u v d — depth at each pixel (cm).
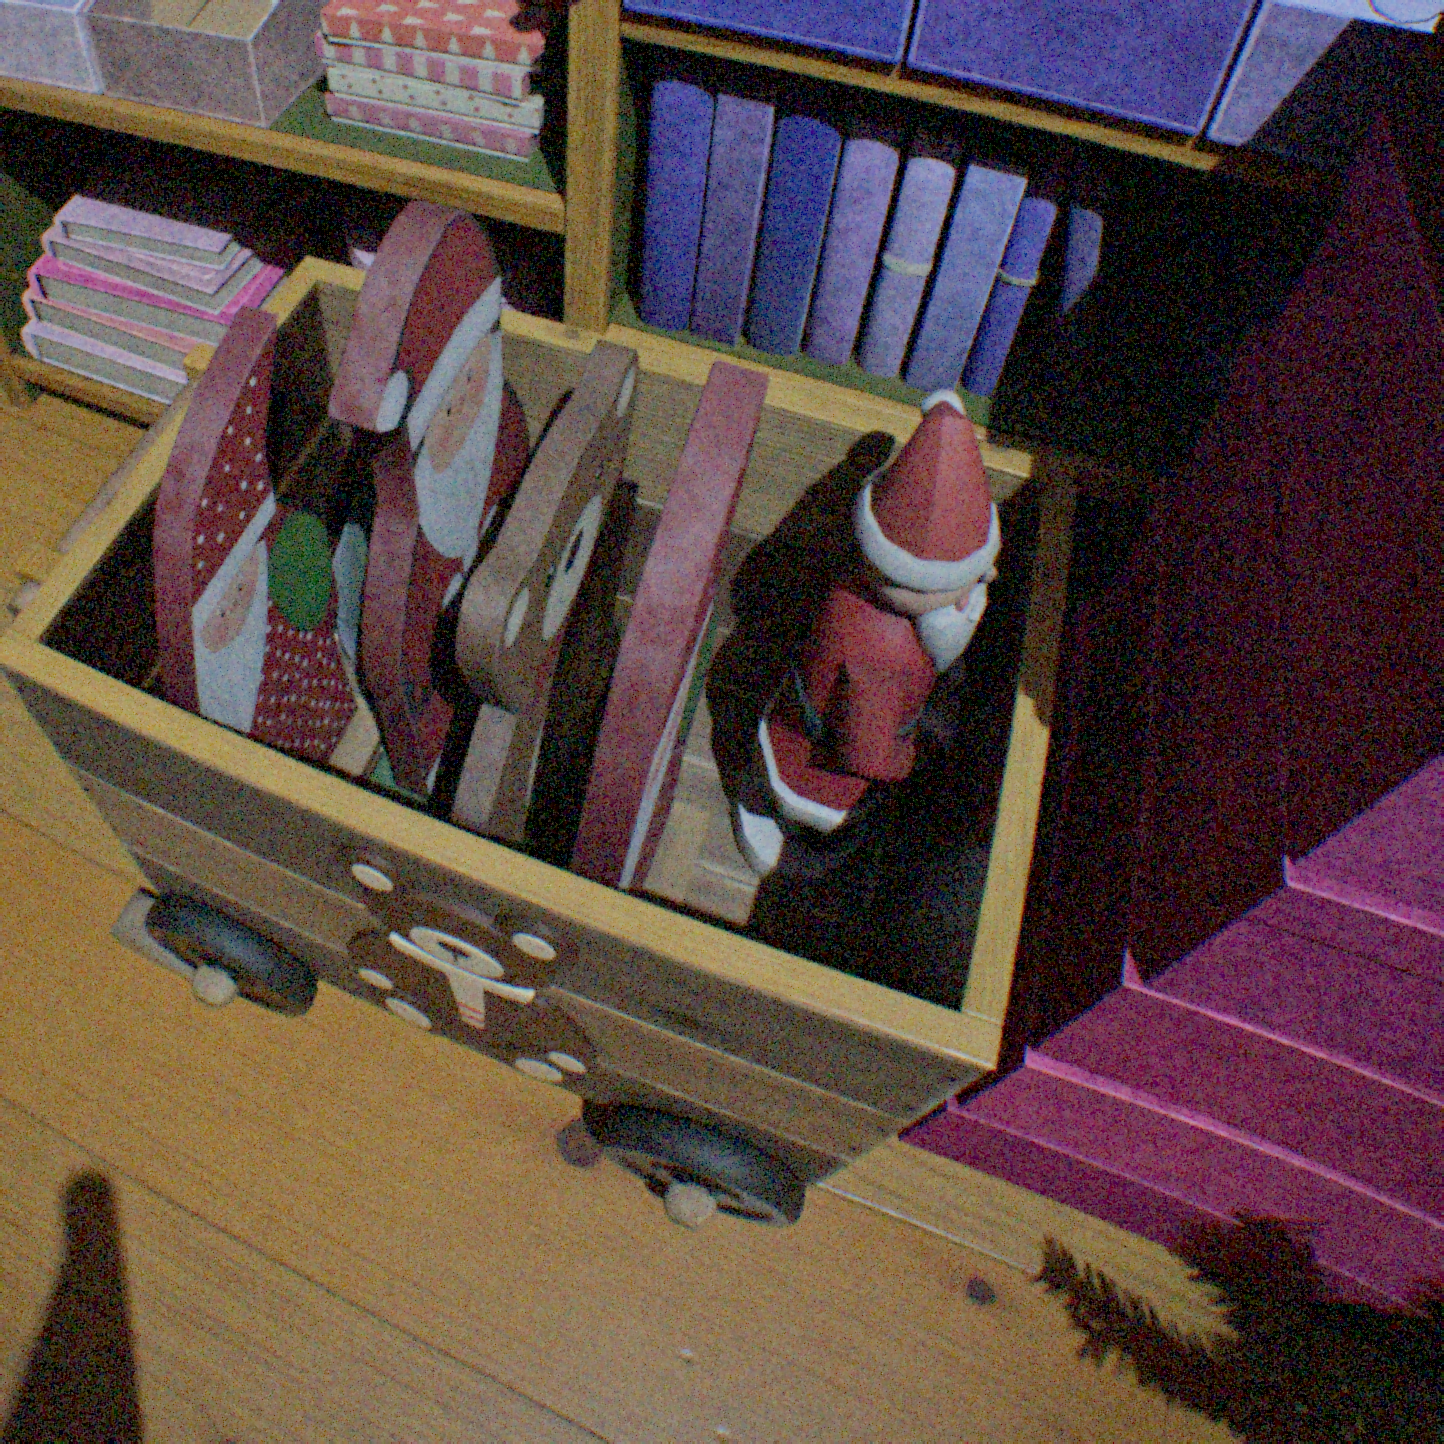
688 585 47.9
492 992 61.6
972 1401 64.4
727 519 49.8
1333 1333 66.1
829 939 76.6
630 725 49.9
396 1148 76.9
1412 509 34.7
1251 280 70.2
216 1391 66.4
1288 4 48.3
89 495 121.8
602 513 67.1
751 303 80.2
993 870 48.2
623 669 49.0
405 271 52.9
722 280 78.9
